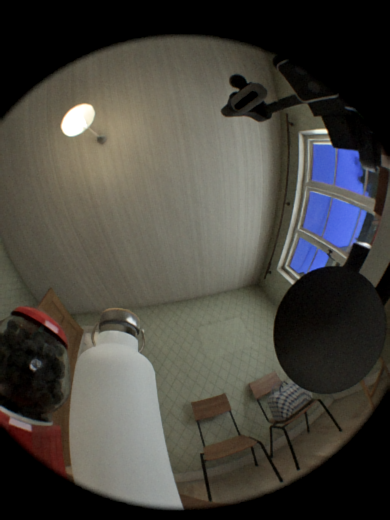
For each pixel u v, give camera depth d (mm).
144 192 1190
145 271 1736
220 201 1384
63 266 1409
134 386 67
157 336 1671
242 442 399
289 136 745
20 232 933
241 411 822
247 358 1313
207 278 2017
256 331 1595
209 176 1200
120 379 65
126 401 55
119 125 711
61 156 700
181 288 2031
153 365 1341
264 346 1394
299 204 1216
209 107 707
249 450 431
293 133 705
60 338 117
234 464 328
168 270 1798
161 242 1551
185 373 1257
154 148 943
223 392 1034
